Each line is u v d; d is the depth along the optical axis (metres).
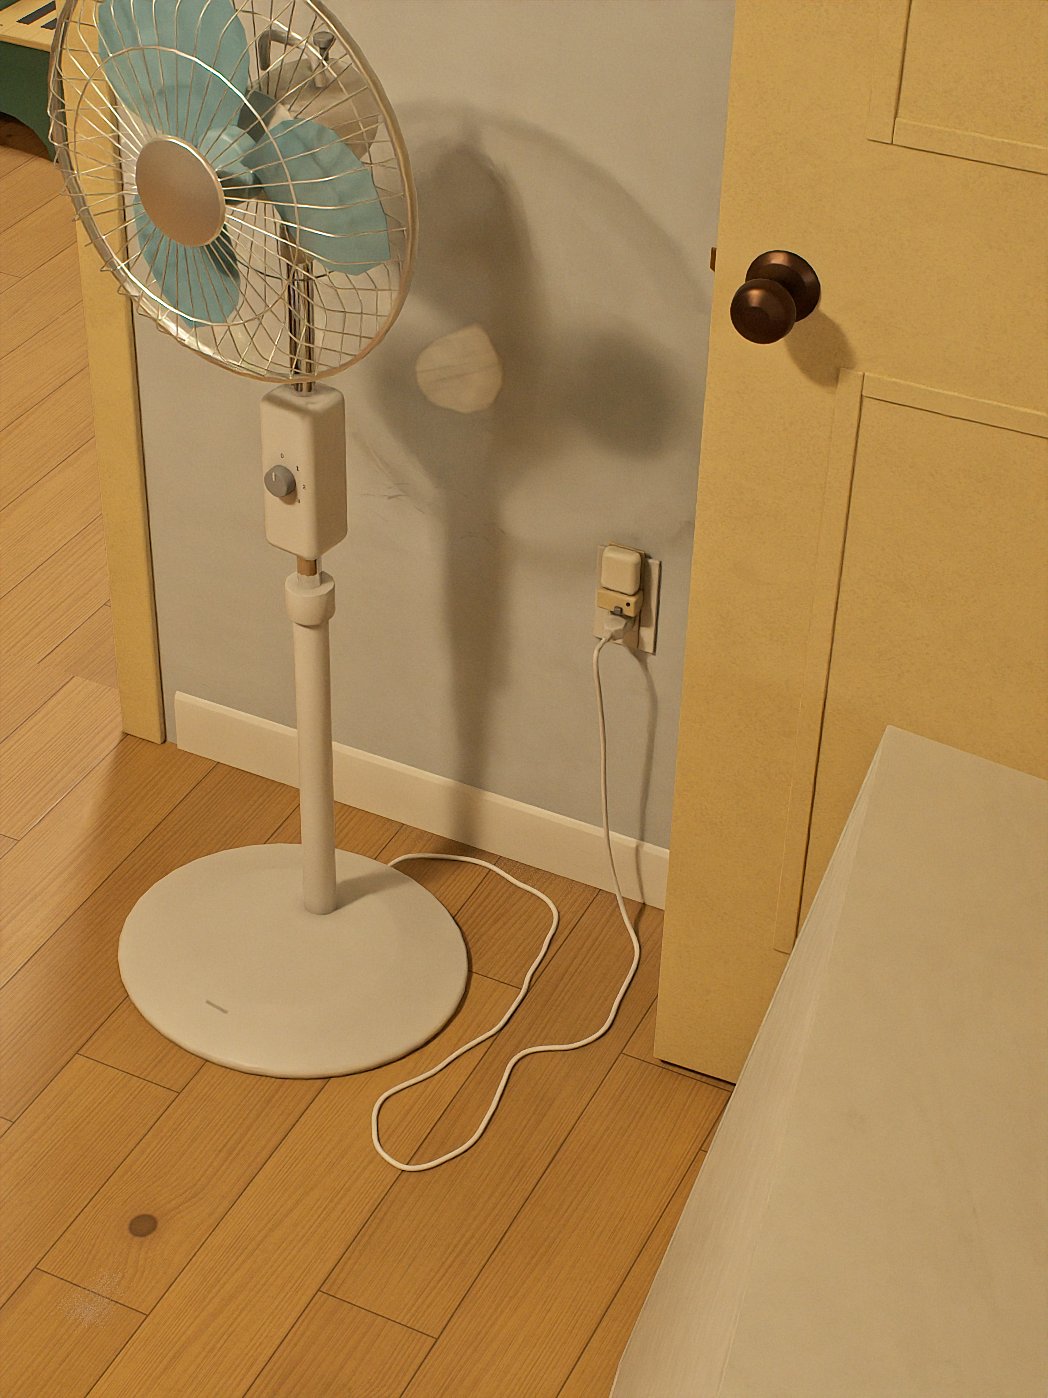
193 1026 2.576
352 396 2.580
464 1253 2.364
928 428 2.024
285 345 2.583
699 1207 1.881
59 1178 2.427
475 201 2.381
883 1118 1.418
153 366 2.681
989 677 2.134
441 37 2.300
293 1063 2.541
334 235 1.994
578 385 2.445
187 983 2.613
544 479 2.527
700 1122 2.510
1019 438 1.995
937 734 2.190
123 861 2.816
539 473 2.526
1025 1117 1.445
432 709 2.773
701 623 2.230
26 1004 2.623
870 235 1.951
